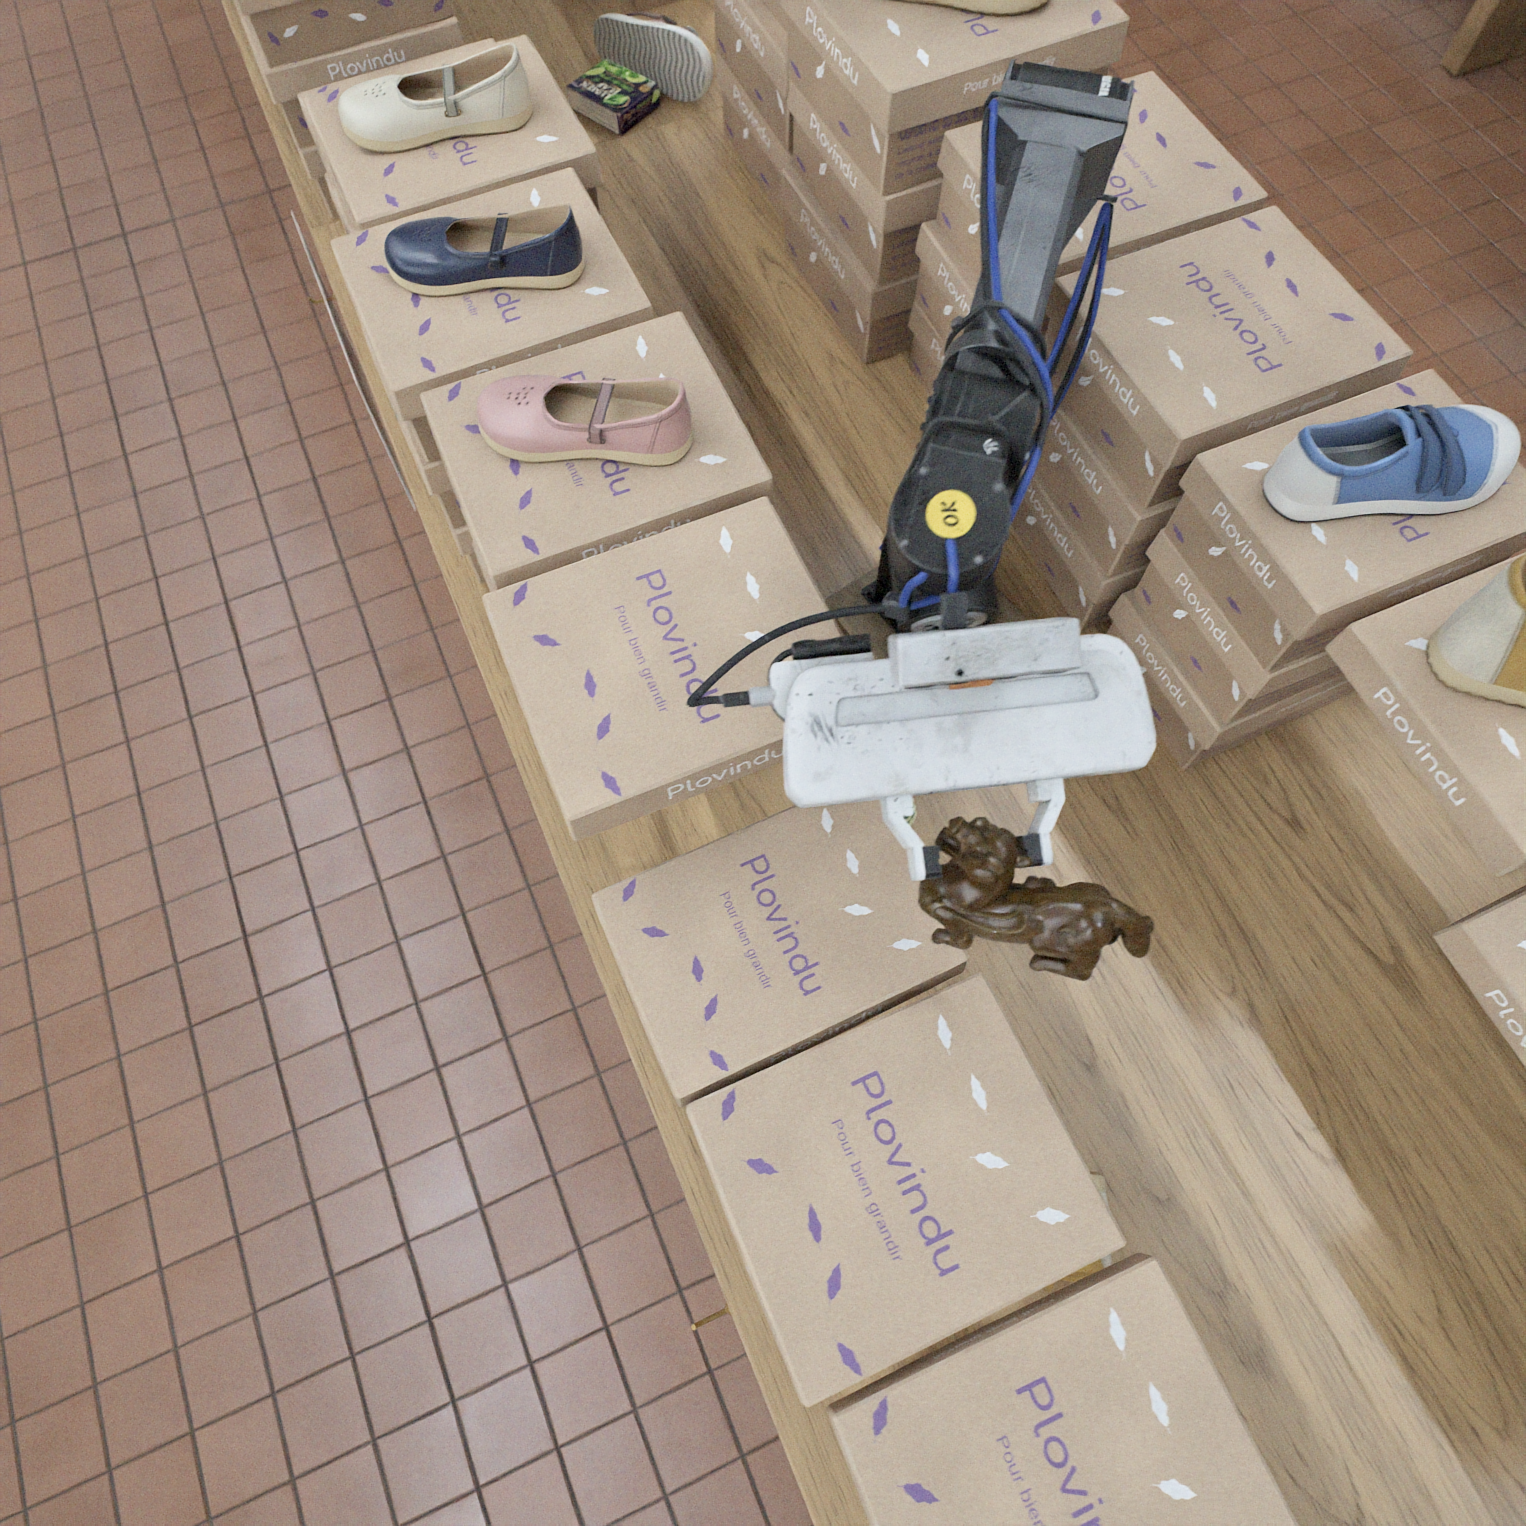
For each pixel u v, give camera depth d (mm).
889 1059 644
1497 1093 796
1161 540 811
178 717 1841
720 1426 1395
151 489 2052
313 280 2282
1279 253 811
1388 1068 804
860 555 1003
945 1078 640
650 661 665
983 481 509
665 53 1246
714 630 674
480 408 716
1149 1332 582
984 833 566
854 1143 625
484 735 1822
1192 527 769
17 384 2165
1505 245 2303
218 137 2482
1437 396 750
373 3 1037
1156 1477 555
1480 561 715
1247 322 782
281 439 2098
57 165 2446
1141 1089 799
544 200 841
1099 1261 717
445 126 861
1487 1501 688
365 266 811
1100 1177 738
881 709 566
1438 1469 696
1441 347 2180
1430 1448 701
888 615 567
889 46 860
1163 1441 561
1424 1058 807
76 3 2708
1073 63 887
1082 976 570
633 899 688
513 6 1365
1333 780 903
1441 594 681
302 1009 1628
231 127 2497
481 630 971
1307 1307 737
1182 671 852
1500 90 2524
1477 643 615
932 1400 569
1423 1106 792
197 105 2532
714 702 578
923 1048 647
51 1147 1546
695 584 689
